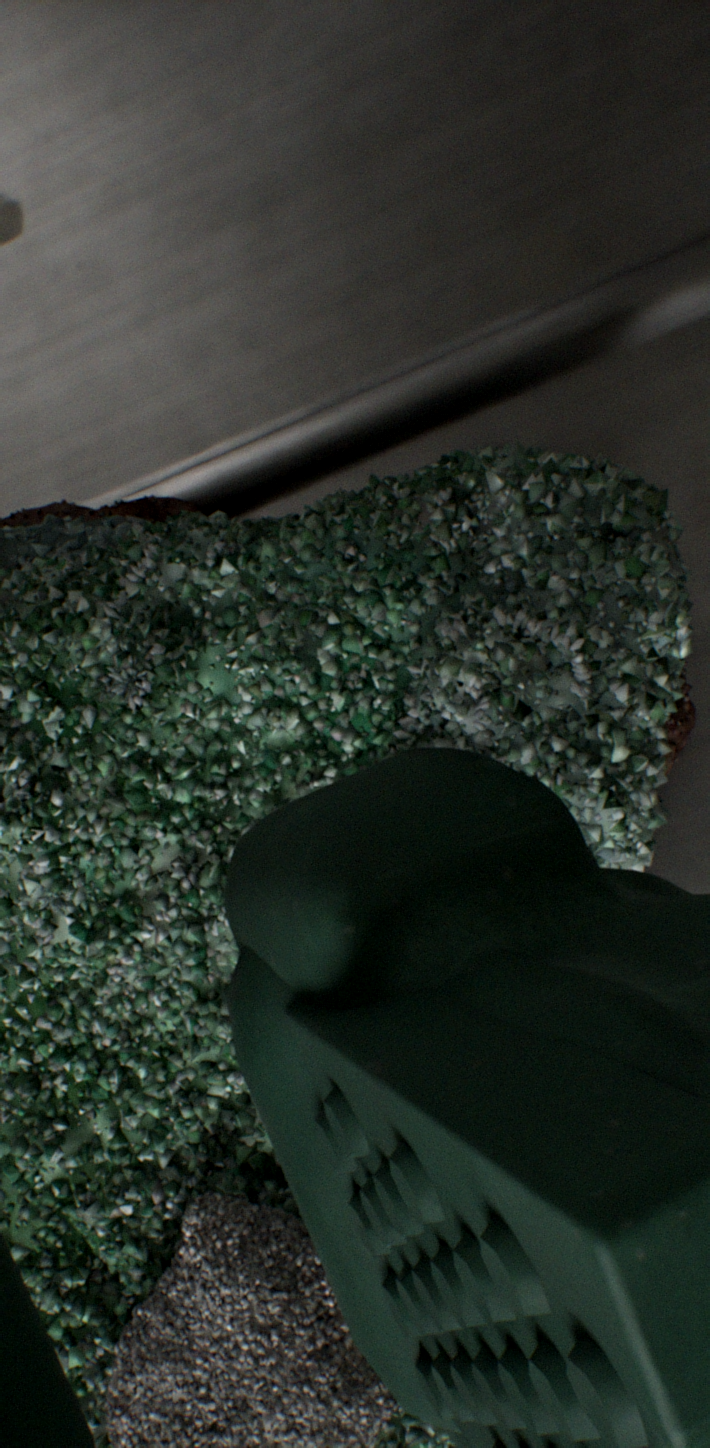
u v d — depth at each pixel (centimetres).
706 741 12.5
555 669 10.0
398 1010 5.6
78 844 11.0
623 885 6.6
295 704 10.6
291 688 10.6
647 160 12.5
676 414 12.5
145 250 13.5
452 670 9.9
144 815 10.8
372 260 13.0
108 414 13.7
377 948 5.9
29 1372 6.7
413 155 12.9
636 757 10.1
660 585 9.8
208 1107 10.9
